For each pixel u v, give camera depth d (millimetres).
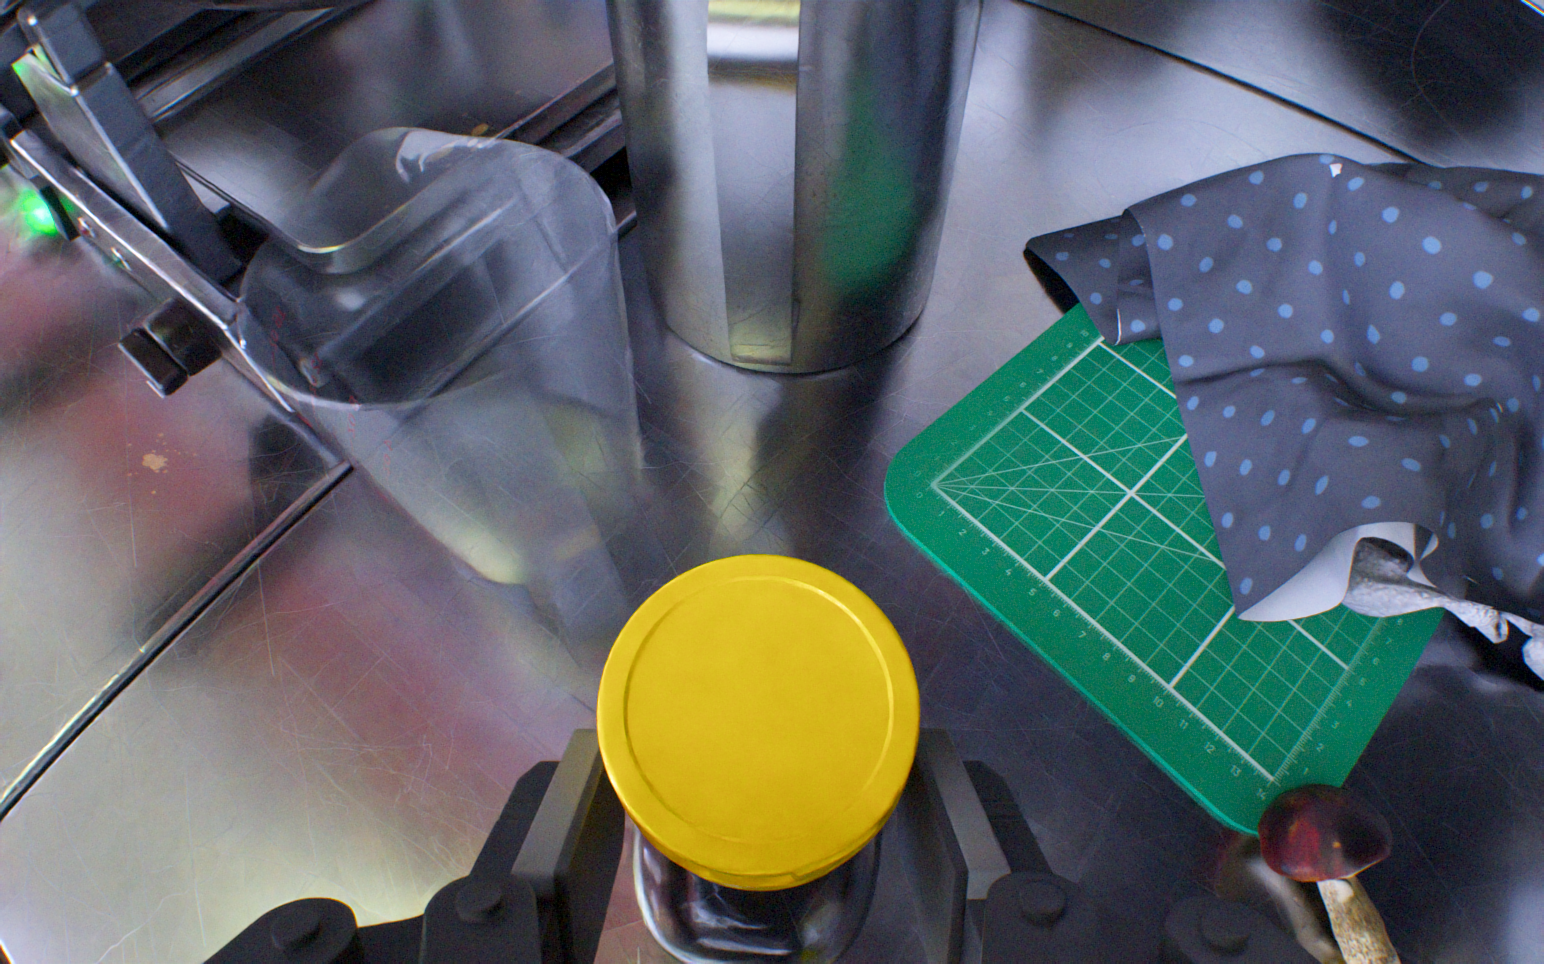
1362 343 252
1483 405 225
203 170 339
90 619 258
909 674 109
